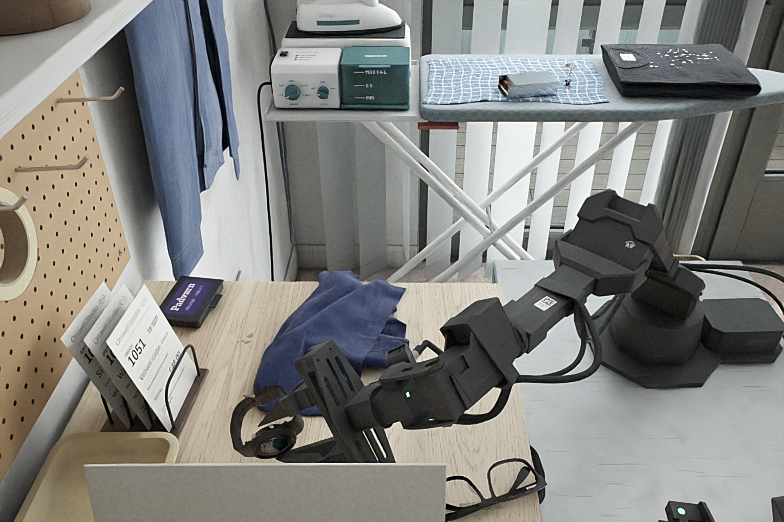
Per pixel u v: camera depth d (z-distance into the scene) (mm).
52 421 863
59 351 839
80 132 887
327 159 2245
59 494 778
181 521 598
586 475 932
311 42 1745
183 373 896
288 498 589
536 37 2033
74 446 817
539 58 1915
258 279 2012
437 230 2406
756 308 1129
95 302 835
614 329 1132
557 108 1642
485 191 2369
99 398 900
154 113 1026
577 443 976
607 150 1781
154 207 1195
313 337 954
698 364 1089
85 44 454
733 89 1665
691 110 1657
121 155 1058
